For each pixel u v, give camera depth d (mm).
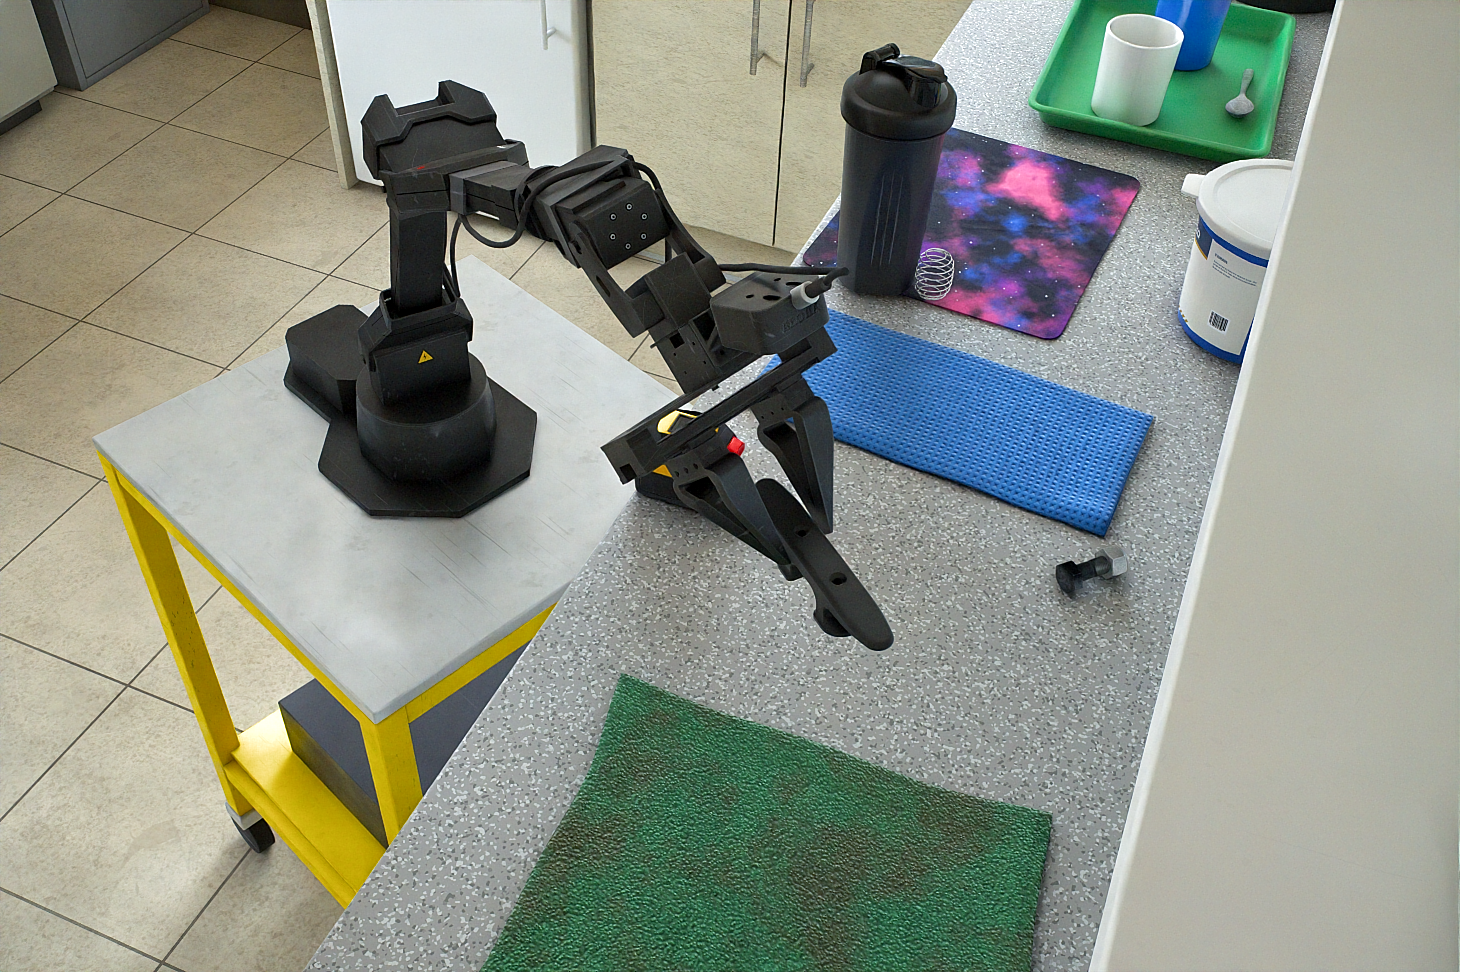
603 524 1334
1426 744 323
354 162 2974
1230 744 321
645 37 2511
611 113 2645
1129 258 1379
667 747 935
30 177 3032
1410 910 292
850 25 2341
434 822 892
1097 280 1350
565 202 791
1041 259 1368
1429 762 319
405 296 1227
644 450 756
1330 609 352
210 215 2959
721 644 1007
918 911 857
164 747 2004
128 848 1887
